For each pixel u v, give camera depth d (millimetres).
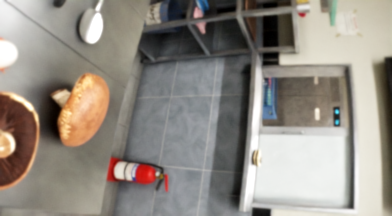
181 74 1882
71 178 383
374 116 1275
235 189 1457
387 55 1342
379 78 1324
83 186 406
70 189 380
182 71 1888
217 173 1532
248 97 1617
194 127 1696
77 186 394
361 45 1429
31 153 280
